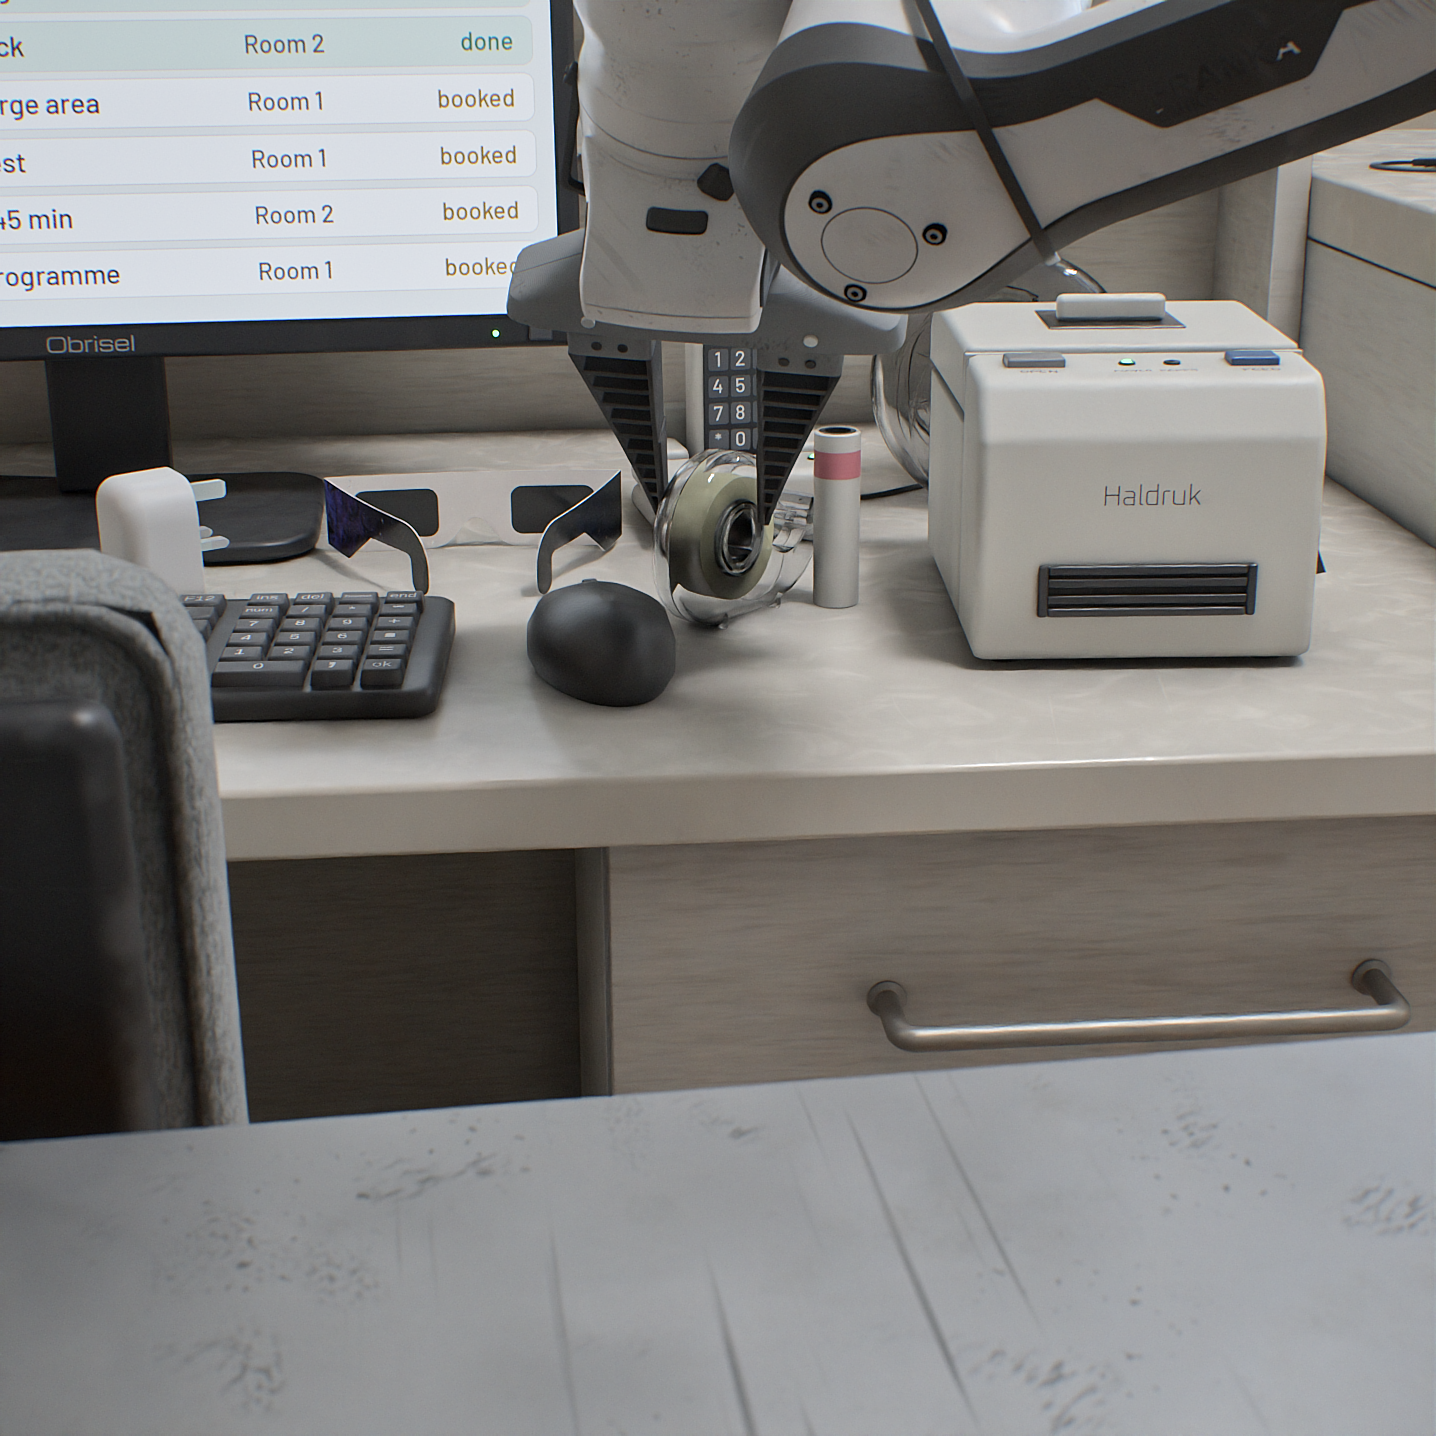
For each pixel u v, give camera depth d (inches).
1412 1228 15.79
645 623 36.74
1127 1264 15.40
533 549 45.73
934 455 43.27
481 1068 61.88
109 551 41.58
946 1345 14.54
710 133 31.76
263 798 33.17
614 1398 14.04
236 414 55.77
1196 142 26.68
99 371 47.58
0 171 45.05
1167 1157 16.72
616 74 31.62
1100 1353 14.44
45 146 45.04
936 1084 17.79
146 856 19.09
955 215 27.51
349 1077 61.64
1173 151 26.80
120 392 47.76
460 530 47.20
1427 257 45.38
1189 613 37.70
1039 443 36.88
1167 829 36.26
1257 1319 14.78
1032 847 36.16
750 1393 14.08
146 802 18.93
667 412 47.30
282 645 37.45
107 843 17.80
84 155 45.17
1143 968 37.00
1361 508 48.39
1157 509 37.25
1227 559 37.54
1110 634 37.91
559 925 60.75
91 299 45.81
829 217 27.76
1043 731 35.30
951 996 36.87
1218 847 36.43
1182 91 26.18
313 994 60.78
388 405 56.00
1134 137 26.69
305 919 60.09
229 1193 16.34
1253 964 37.14
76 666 18.32
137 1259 15.54
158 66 44.94
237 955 60.25
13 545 44.46
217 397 55.60
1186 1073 17.93
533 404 56.29
